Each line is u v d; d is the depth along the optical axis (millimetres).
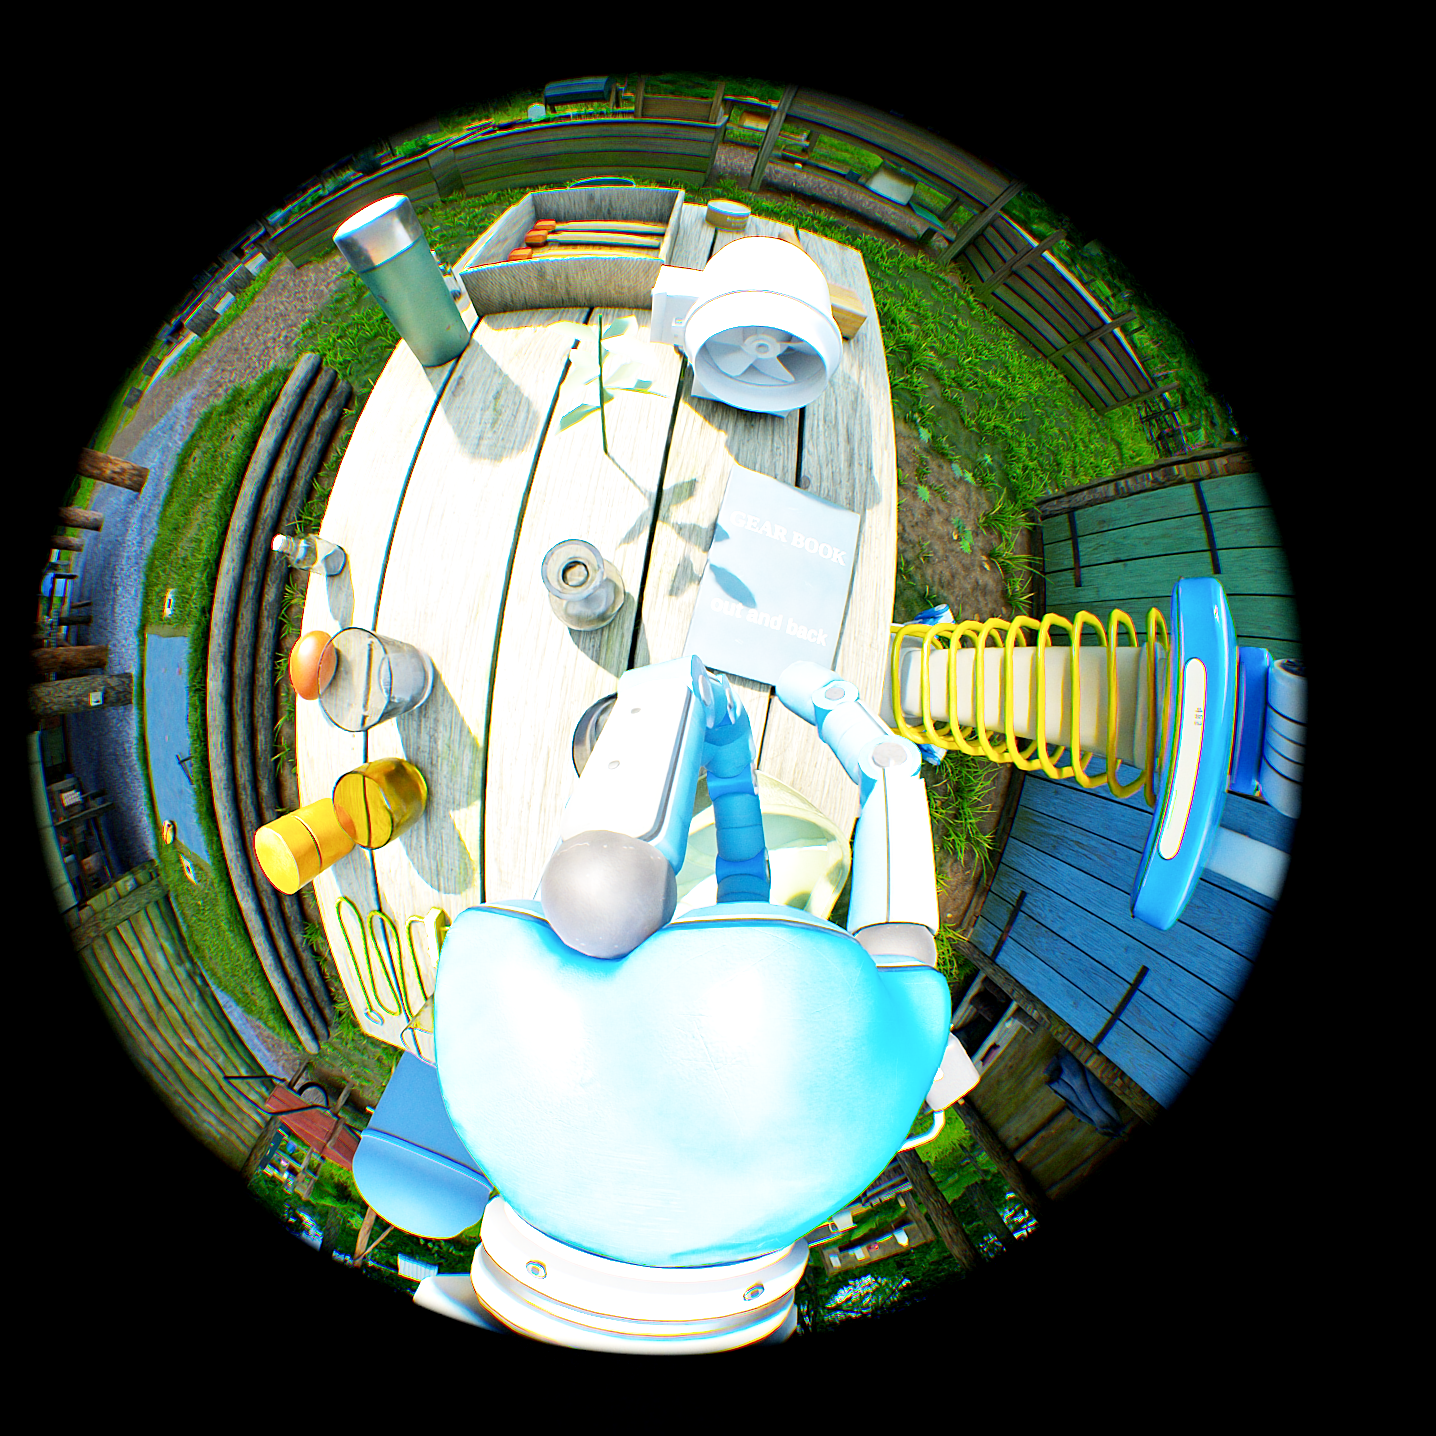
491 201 682
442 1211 271
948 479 1115
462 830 370
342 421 891
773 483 345
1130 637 299
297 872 249
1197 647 88
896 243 912
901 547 1126
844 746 105
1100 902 633
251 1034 1120
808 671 131
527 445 333
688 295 210
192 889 665
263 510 707
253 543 716
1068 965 660
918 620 985
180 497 493
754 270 184
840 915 1255
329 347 753
